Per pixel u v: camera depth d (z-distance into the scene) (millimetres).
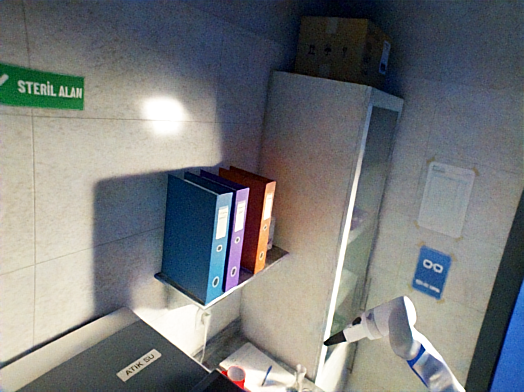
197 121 1163
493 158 1590
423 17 1682
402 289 1885
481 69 1578
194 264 1053
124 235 1011
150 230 1093
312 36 1488
